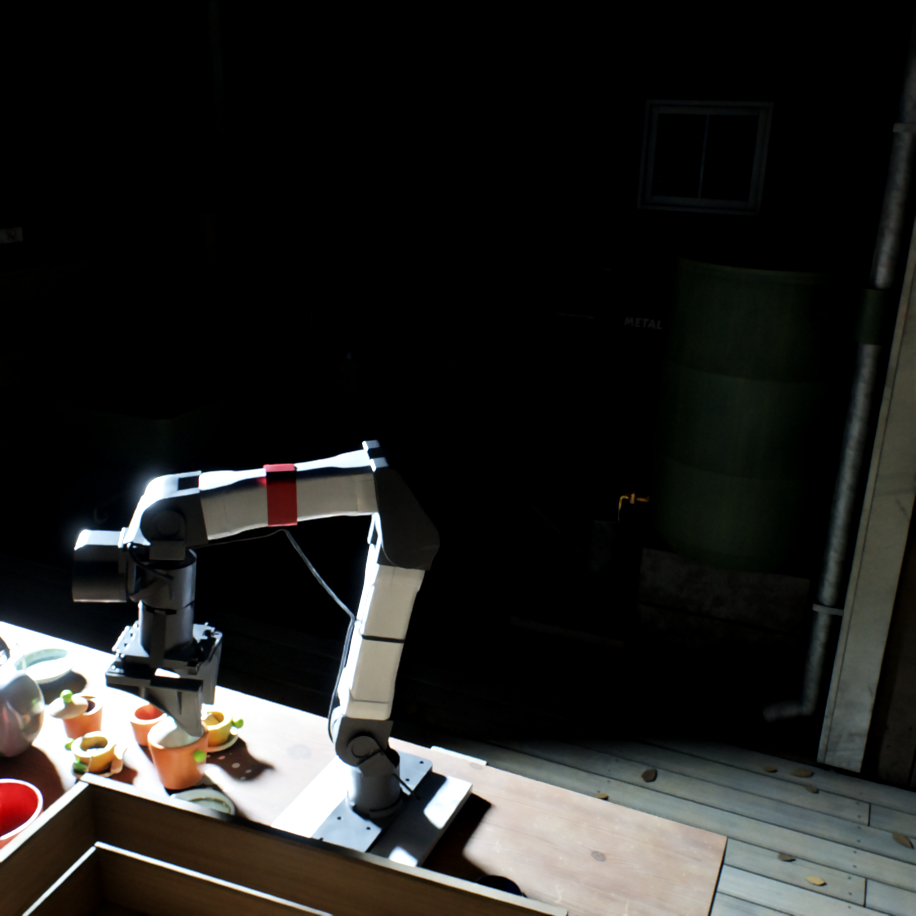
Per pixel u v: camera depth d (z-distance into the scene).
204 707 1.406
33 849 0.894
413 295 6.319
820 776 2.539
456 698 2.829
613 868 1.127
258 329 6.880
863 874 2.211
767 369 2.594
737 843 2.291
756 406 2.632
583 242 5.771
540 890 1.091
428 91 5.877
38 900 0.921
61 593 3.362
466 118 5.832
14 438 3.844
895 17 4.820
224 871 0.936
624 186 5.581
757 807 2.415
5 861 0.863
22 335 4.127
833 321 2.572
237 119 6.453
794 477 2.691
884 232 2.238
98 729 1.327
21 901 0.889
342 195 6.310
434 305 6.280
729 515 2.753
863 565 2.362
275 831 0.907
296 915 0.922
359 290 6.466
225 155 6.550
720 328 2.623
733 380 2.631
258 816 1.191
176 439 3.546
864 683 2.448
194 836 0.935
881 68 4.905
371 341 5.743
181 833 0.940
